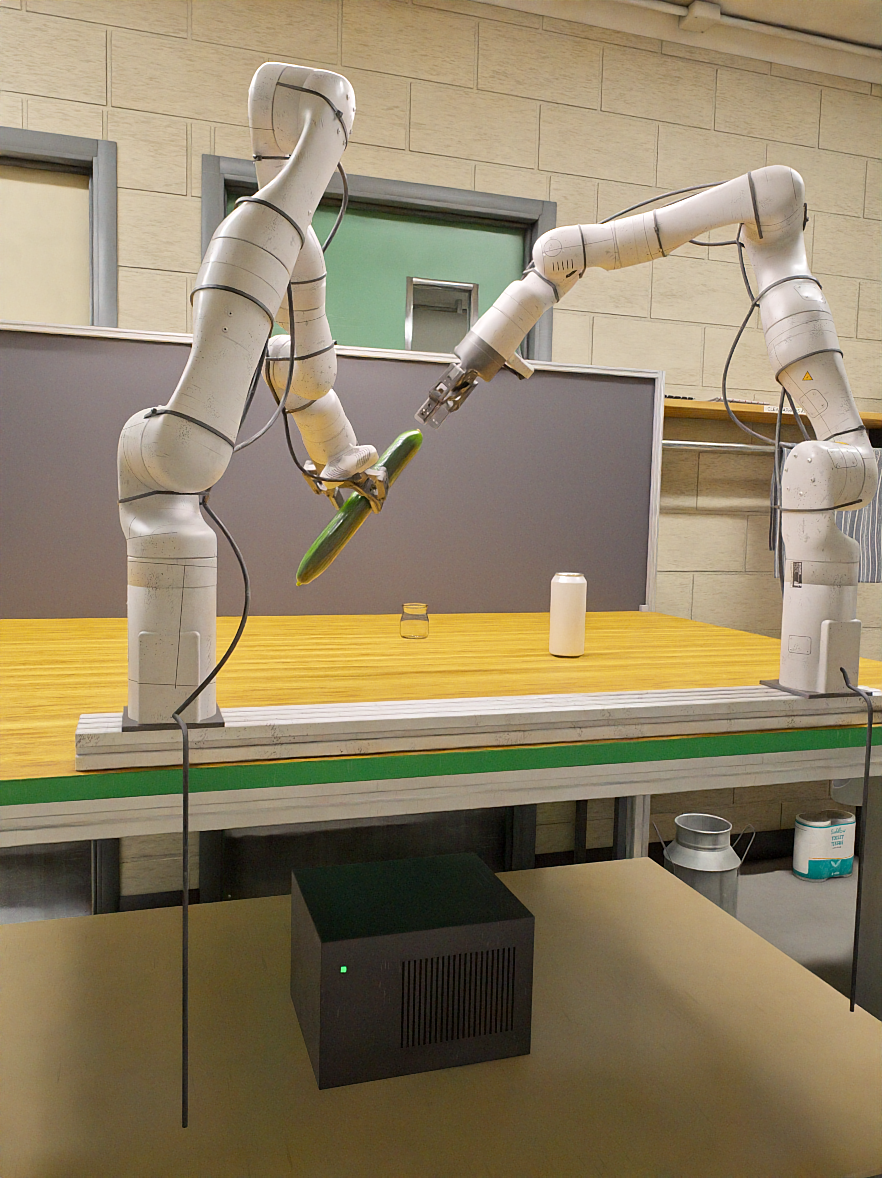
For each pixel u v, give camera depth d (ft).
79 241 8.111
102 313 7.970
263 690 4.515
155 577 3.129
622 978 6.306
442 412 5.068
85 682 4.604
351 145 8.532
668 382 9.743
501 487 7.986
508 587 8.085
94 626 6.616
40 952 6.467
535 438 8.044
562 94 9.108
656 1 8.940
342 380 7.489
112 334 6.873
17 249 7.966
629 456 8.336
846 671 3.998
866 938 6.751
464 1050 5.267
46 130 7.736
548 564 8.183
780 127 9.898
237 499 7.315
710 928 7.097
